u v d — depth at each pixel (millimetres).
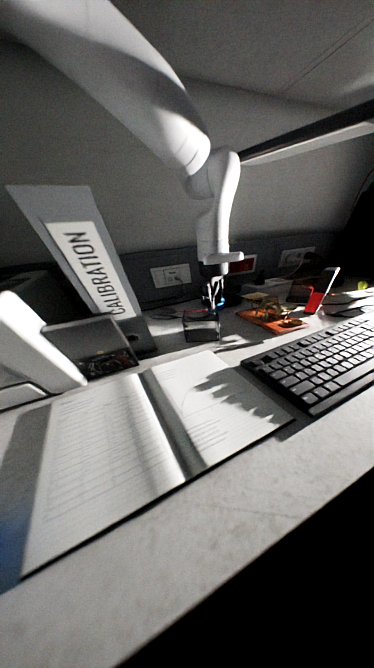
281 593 538
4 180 366
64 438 220
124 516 154
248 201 587
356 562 534
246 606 524
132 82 164
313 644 469
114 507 159
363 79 412
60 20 132
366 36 317
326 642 470
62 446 211
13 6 122
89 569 133
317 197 678
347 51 342
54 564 136
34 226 186
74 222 197
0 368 221
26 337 208
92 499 165
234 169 283
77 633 111
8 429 244
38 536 146
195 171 263
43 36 136
